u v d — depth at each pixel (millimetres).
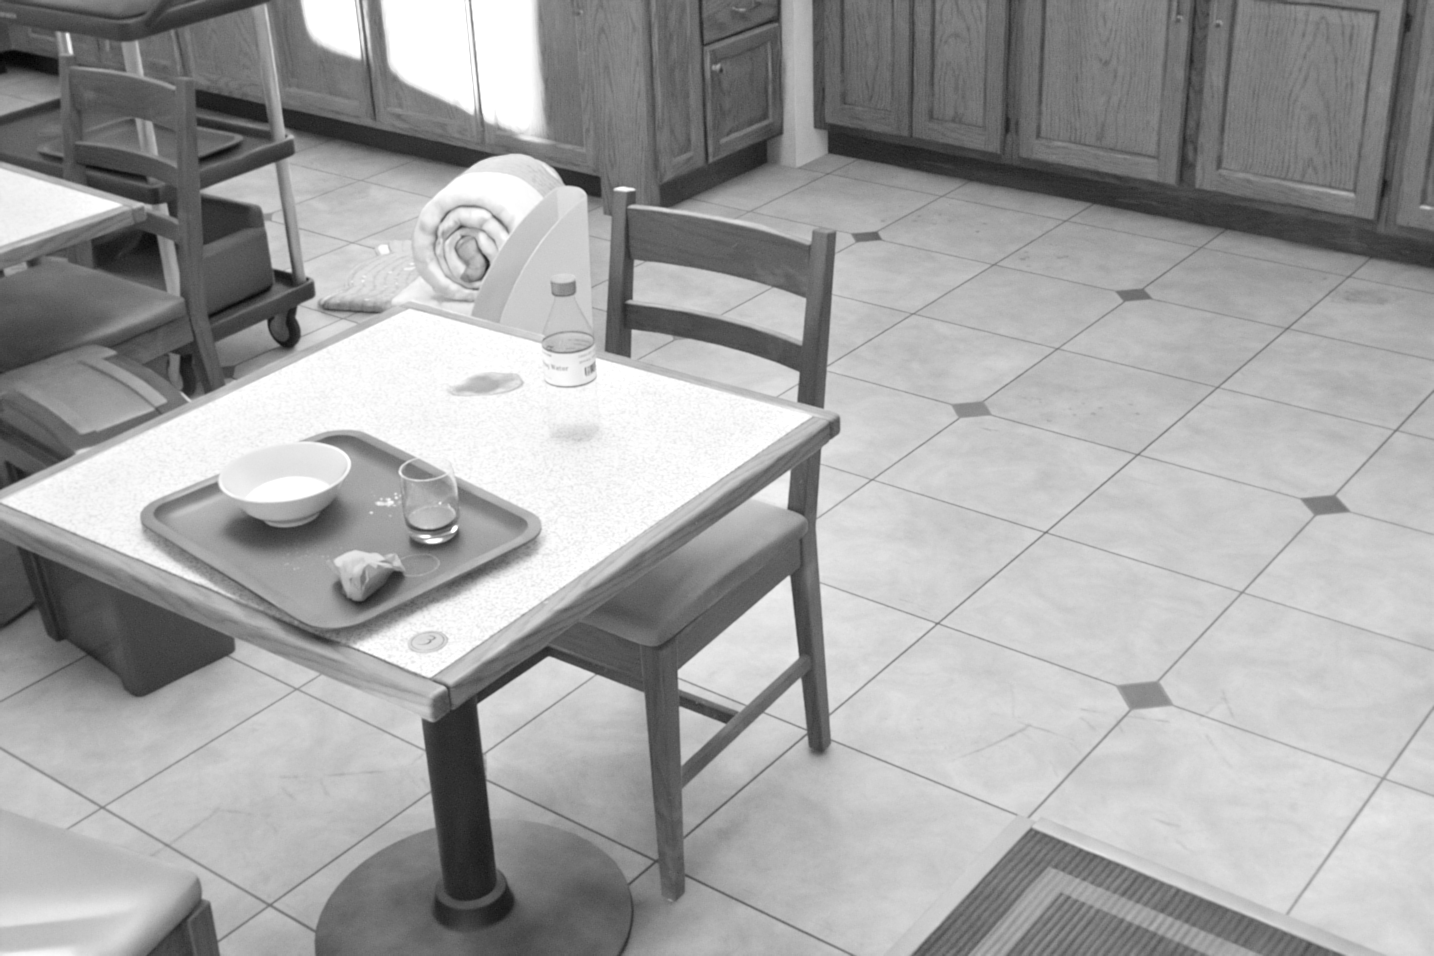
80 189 3260
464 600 1956
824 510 3667
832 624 3288
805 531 2667
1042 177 5290
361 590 1945
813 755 2941
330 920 2602
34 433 3013
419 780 2921
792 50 5452
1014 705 3044
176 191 4000
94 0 3898
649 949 2554
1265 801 2795
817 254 2575
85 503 2187
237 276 4305
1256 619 3251
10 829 2066
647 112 5045
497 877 2580
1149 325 4435
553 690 3133
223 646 3251
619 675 2812
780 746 2966
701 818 2809
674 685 2474
